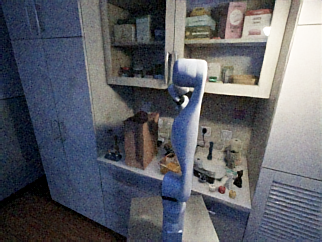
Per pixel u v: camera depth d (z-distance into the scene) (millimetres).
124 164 1251
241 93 931
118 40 1234
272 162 803
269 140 779
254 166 994
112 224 1540
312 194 775
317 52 621
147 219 819
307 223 826
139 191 1254
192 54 1317
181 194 586
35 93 1425
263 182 850
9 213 1820
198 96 528
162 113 1598
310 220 815
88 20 1068
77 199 1665
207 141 1494
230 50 1201
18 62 1393
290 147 752
